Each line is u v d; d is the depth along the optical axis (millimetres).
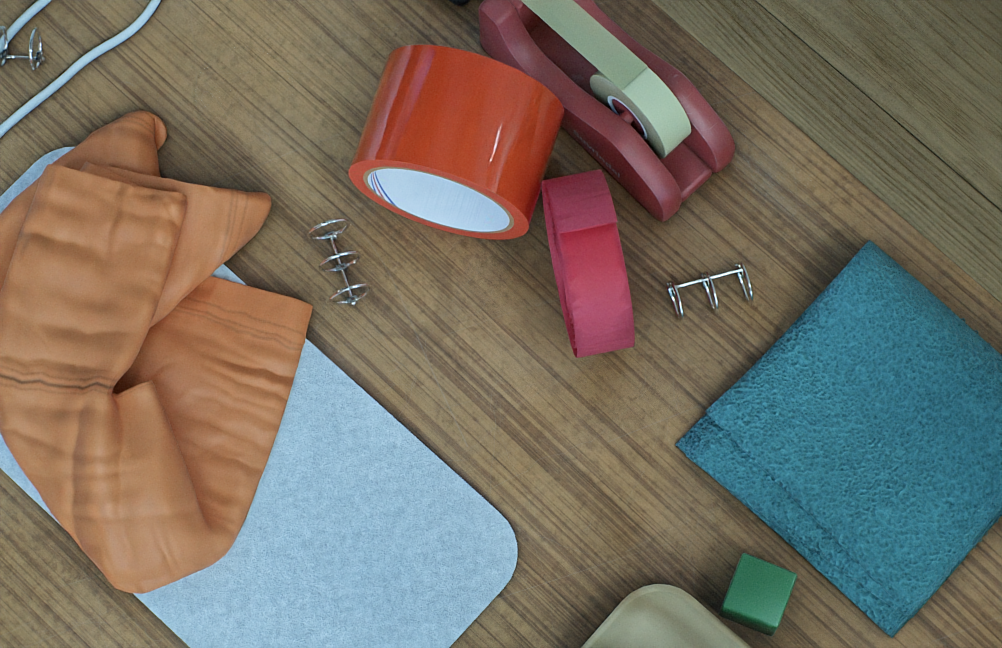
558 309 1308
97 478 1236
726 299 1308
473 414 1293
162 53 1350
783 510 1268
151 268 1269
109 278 1273
